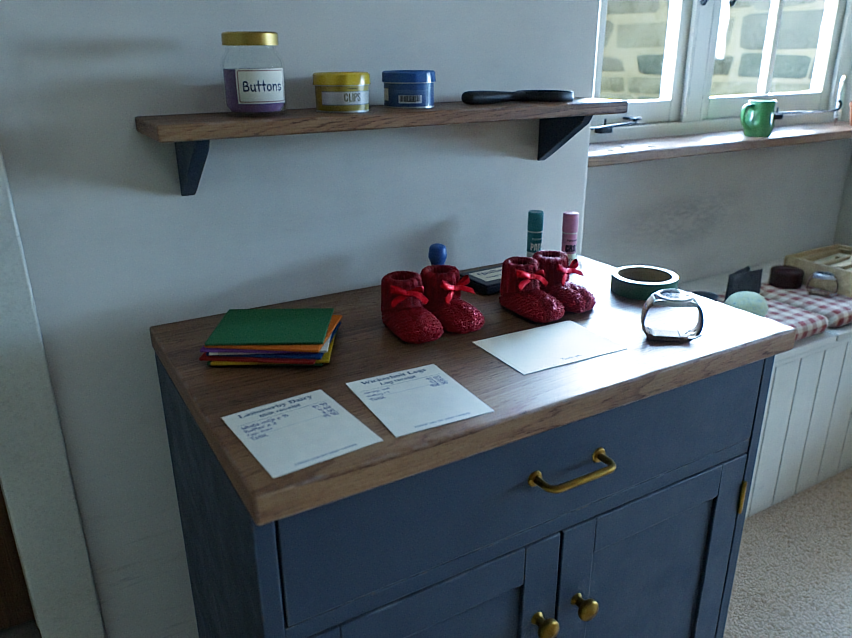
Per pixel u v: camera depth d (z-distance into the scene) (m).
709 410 0.873
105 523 0.958
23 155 0.780
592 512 0.818
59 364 0.865
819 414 1.777
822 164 2.223
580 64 1.129
